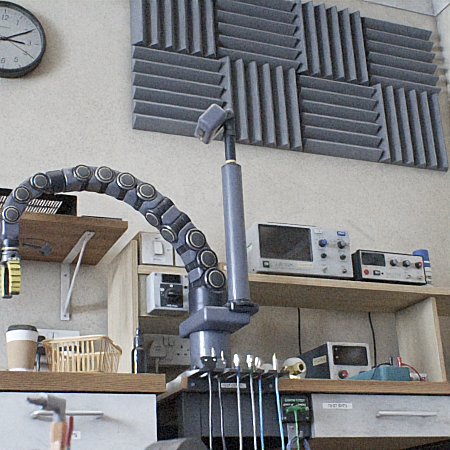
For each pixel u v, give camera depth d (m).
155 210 2.177
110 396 1.772
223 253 2.715
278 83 2.995
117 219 2.284
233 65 2.964
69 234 2.277
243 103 2.894
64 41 2.754
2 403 1.683
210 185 2.783
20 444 1.670
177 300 2.249
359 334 2.810
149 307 2.249
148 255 2.321
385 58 3.235
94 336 1.824
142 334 2.516
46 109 2.645
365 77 3.156
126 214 2.629
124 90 2.779
